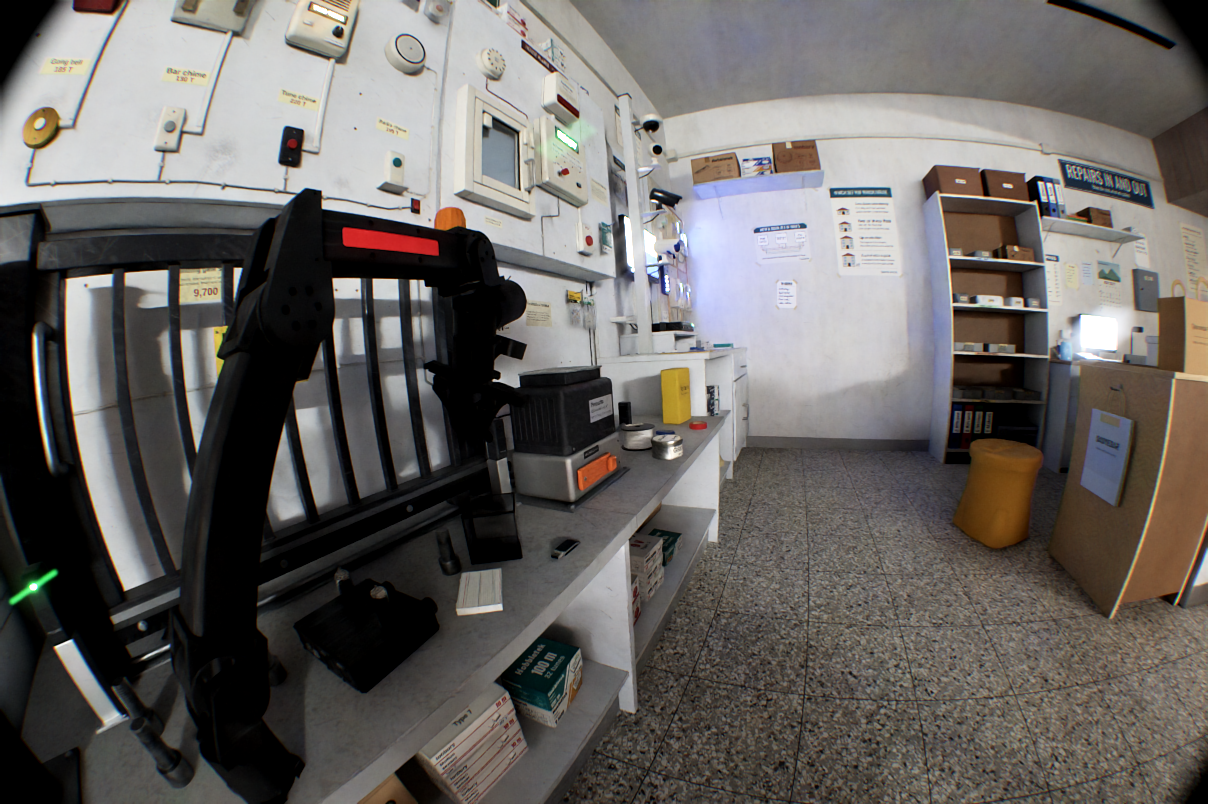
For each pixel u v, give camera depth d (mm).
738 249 2691
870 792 404
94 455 224
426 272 346
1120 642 329
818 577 1180
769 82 2029
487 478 712
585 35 1481
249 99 300
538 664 625
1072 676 370
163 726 118
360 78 469
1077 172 1135
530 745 527
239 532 161
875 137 1975
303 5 276
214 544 144
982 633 676
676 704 756
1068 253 1397
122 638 141
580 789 539
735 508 1856
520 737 502
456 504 677
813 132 2193
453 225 686
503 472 690
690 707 741
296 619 336
